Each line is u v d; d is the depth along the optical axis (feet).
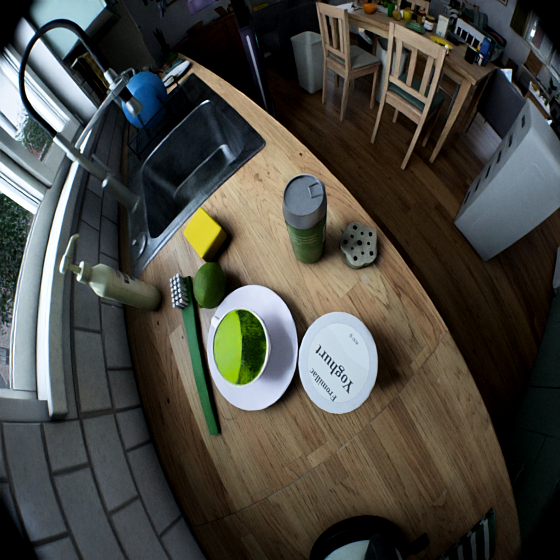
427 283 3.387
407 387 0.729
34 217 0.796
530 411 1.370
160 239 1.339
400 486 0.606
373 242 0.889
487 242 2.666
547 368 1.335
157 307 1.162
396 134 4.489
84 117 1.696
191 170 2.325
